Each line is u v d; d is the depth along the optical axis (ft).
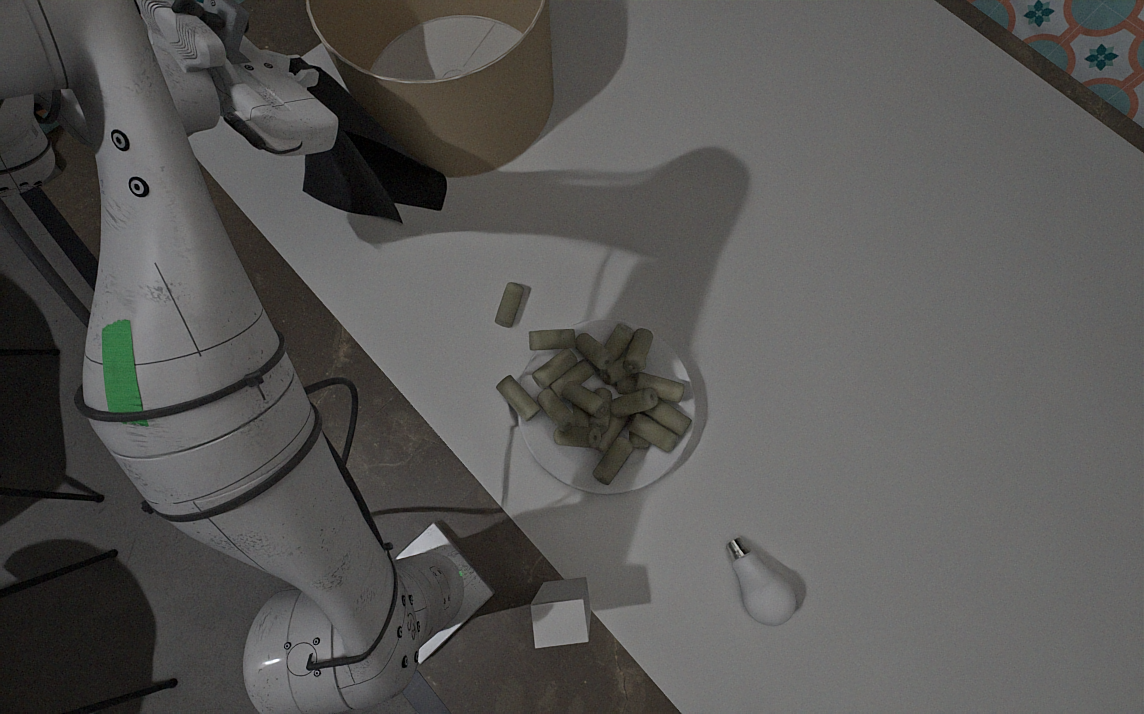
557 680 2.266
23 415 5.329
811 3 3.079
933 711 2.222
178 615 4.882
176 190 0.782
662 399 2.481
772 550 2.376
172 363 0.829
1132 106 2.854
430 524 2.420
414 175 2.811
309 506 1.052
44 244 5.769
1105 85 2.879
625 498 2.433
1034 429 2.494
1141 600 2.317
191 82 1.664
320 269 2.709
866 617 2.308
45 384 5.402
